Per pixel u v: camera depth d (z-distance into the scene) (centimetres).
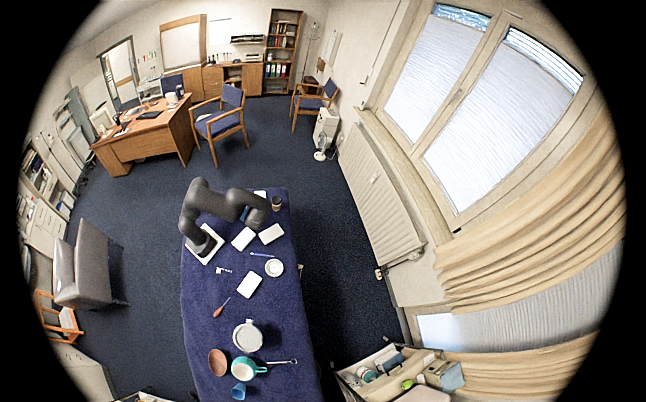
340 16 157.9
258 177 196.2
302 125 271.6
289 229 103.1
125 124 99.8
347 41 163.7
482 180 75.1
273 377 56.4
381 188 143.5
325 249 169.0
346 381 85.1
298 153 231.9
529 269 34.8
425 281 114.6
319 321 131.2
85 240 47.0
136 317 78.6
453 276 73.9
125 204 128.6
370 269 167.5
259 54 225.8
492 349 50.7
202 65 198.8
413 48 91.9
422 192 115.0
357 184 181.1
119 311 70.7
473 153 78.2
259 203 56.2
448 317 96.5
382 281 162.8
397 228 129.0
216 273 76.7
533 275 32.5
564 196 18.7
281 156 222.1
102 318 52.0
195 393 61.4
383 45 111.9
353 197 192.5
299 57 271.9
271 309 76.7
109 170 119.7
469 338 72.3
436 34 66.0
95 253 56.7
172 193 157.2
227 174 188.6
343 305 143.0
